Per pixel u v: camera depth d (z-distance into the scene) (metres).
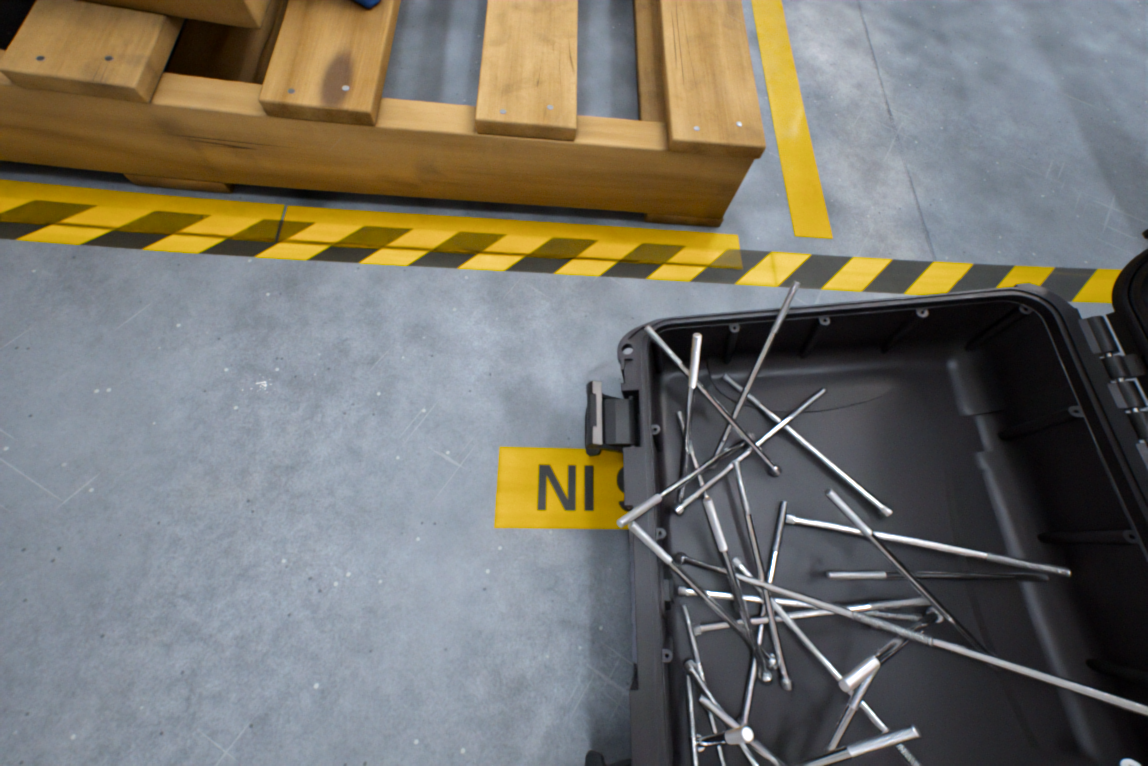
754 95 0.472
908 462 0.408
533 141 0.446
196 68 0.552
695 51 0.487
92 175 0.506
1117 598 0.312
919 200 0.612
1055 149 0.668
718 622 0.385
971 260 0.584
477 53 0.631
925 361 0.433
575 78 0.456
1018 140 0.668
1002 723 0.340
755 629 0.387
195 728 0.351
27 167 0.502
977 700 0.346
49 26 0.411
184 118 0.428
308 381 0.450
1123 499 0.304
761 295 0.535
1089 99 0.711
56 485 0.399
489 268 0.513
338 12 0.455
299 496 0.412
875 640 0.369
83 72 0.398
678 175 0.486
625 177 0.489
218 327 0.460
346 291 0.487
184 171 0.486
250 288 0.478
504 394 0.464
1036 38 0.753
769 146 0.621
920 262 0.574
